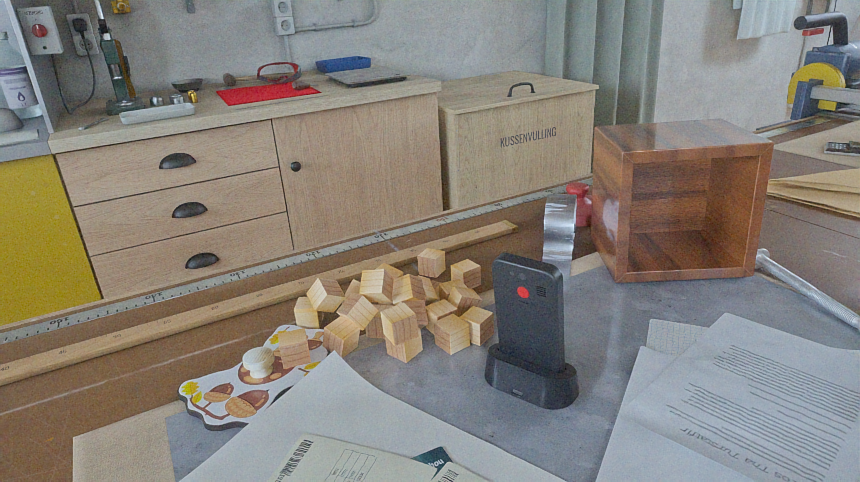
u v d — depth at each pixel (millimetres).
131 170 1630
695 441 425
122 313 655
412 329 522
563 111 2253
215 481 420
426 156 2075
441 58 2650
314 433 459
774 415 445
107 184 1613
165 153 1657
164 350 583
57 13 1921
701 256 660
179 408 498
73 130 1584
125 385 534
